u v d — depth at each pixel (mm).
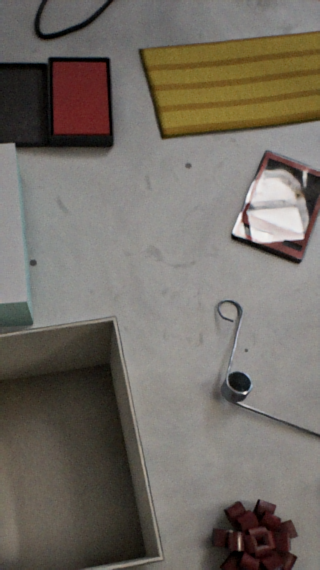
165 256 554
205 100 602
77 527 480
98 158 580
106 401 510
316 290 552
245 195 577
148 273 549
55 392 510
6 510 481
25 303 485
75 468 493
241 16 638
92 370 517
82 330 434
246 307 544
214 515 491
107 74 603
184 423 511
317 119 604
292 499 497
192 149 588
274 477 502
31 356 468
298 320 543
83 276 545
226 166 585
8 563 470
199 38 627
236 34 631
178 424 511
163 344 530
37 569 469
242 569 464
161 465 500
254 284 551
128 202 568
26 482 488
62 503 485
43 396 509
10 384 510
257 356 531
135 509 486
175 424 510
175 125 591
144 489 405
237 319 540
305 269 558
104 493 488
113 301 539
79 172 575
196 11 637
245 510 477
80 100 581
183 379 522
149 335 532
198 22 633
